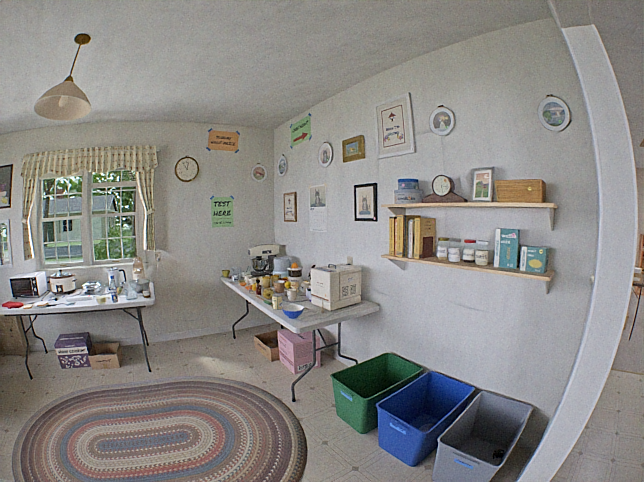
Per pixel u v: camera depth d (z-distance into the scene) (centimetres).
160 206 278.0
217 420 161.0
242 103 253.1
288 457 130.8
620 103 36.4
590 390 47.2
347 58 172.9
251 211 343.0
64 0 50.4
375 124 202.3
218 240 321.2
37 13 45.1
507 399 117.3
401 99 178.4
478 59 124.2
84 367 187.1
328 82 215.4
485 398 129.4
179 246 294.1
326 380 225.6
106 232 246.2
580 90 73.2
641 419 54.9
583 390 49.6
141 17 93.6
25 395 107.1
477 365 142.4
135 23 96.7
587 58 41.2
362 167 222.1
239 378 224.2
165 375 211.4
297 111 287.8
